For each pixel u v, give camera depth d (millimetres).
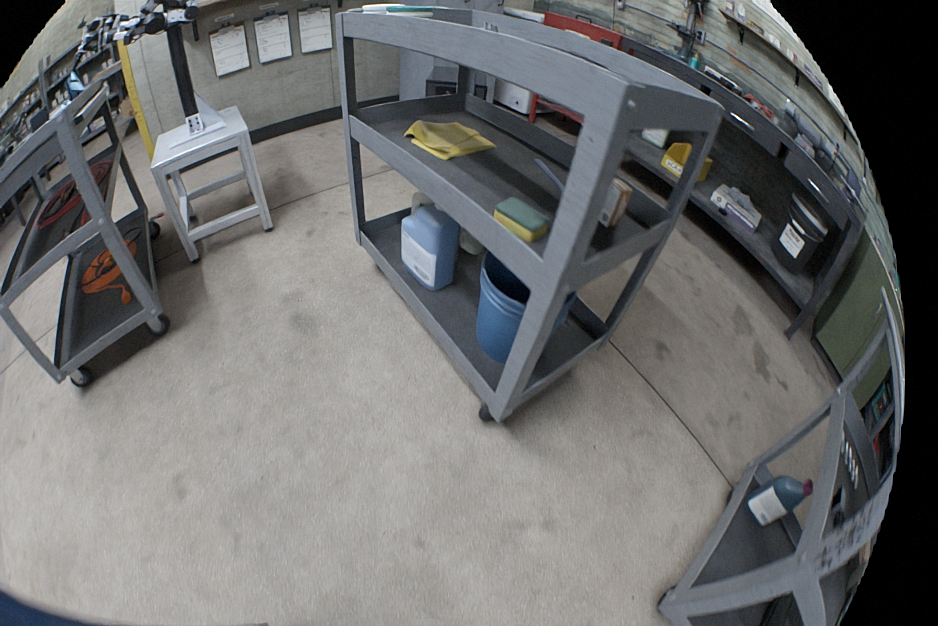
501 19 740
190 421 966
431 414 1014
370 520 844
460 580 767
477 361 954
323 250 1411
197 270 1347
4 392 942
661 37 1519
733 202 1471
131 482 839
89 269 1176
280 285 1293
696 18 1165
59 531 699
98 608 605
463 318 1038
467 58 435
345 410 1013
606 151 335
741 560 618
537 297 553
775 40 614
